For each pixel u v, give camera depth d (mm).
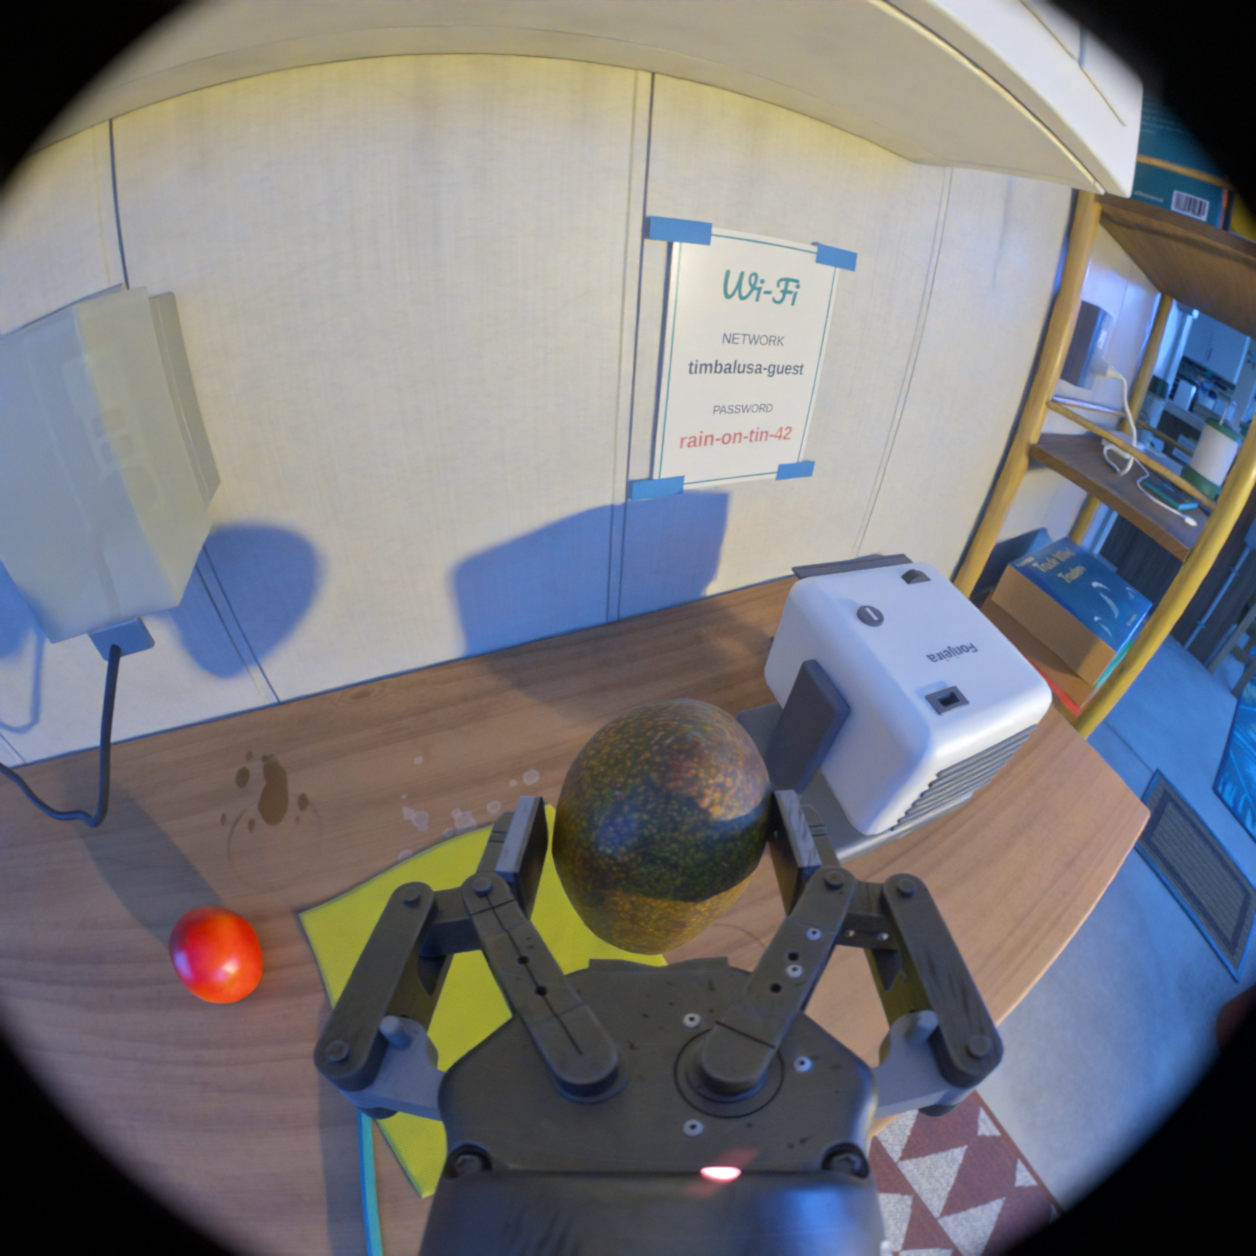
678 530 438
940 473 549
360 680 395
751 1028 73
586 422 343
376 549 334
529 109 198
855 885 111
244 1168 118
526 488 356
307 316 226
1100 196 309
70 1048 125
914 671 236
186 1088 142
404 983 92
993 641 257
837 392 411
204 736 330
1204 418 1321
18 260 112
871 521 545
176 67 86
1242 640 1546
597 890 141
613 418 349
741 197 273
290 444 266
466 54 164
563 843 152
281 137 157
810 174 274
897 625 264
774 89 201
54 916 184
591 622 462
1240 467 277
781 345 356
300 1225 103
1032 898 256
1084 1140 363
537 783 335
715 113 228
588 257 270
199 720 343
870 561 324
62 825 238
